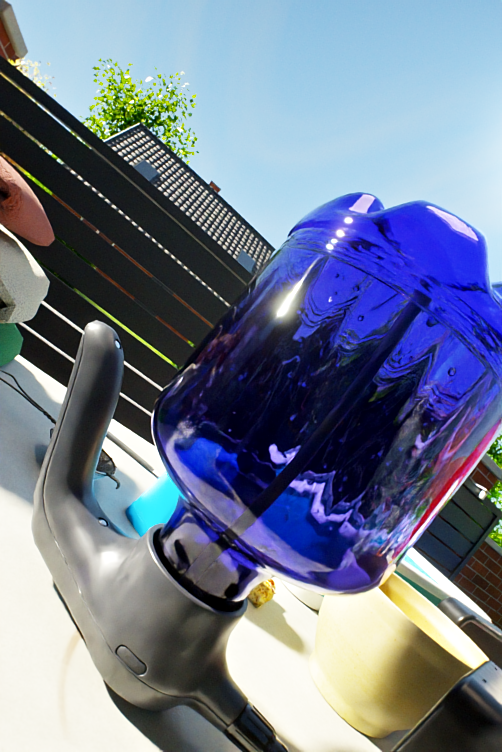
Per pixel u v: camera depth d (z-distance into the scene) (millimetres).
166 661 180
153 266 1824
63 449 236
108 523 238
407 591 422
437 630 392
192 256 1863
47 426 425
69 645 200
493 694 159
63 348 1786
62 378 1810
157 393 1945
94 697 181
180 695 183
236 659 291
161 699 181
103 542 220
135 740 173
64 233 1693
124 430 604
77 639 207
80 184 1670
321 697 317
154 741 180
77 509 229
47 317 1742
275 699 276
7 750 127
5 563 219
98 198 1702
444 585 643
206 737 203
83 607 197
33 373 536
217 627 191
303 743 248
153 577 190
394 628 288
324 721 287
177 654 182
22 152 1579
